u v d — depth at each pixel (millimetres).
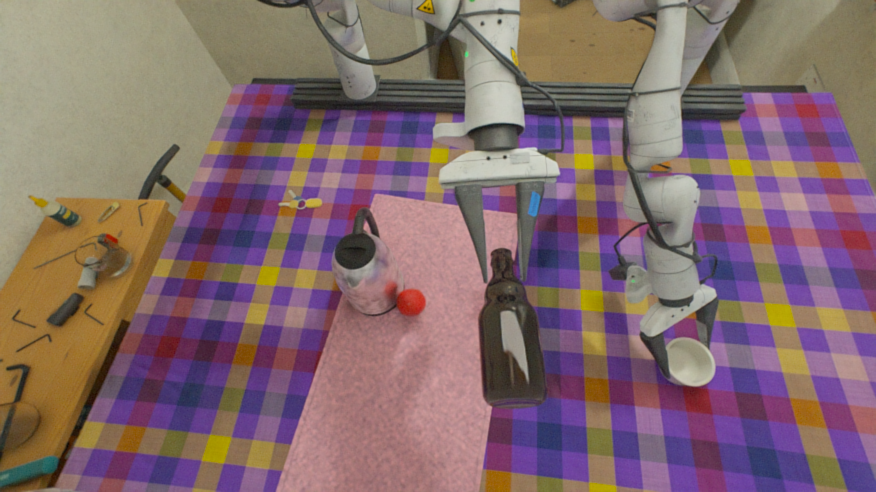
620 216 992
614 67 2352
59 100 1276
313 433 827
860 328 845
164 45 1675
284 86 1272
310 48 1876
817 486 737
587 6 2594
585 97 1110
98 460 839
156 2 1631
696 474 754
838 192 979
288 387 874
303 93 1197
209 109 1961
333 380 870
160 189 1678
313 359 896
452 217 1020
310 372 884
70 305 1060
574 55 2416
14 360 1036
